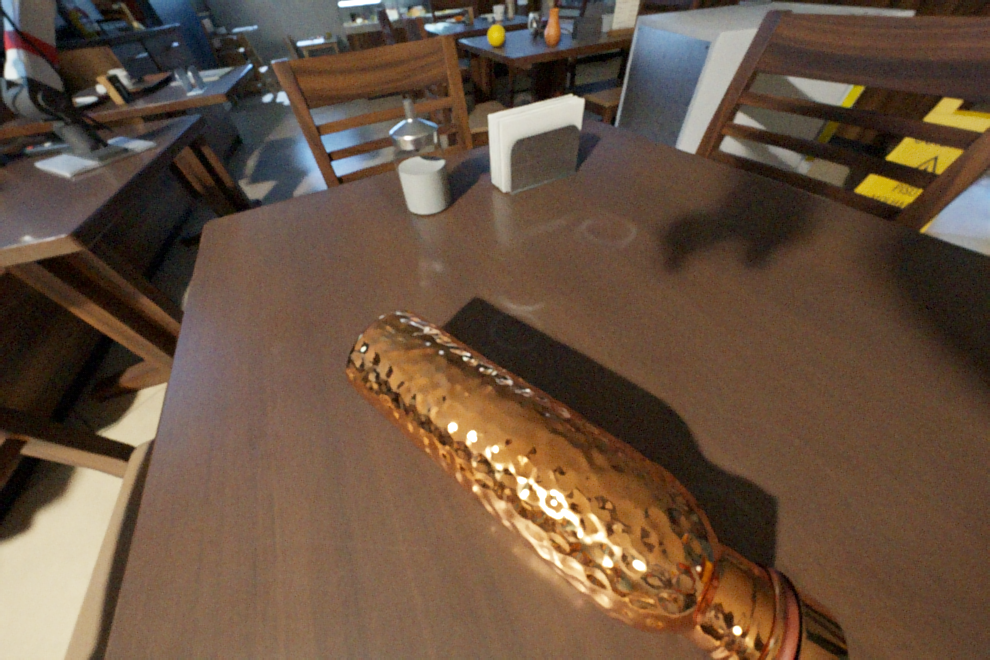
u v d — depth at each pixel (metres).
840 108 0.569
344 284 0.372
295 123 3.599
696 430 0.227
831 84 0.827
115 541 0.460
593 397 0.250
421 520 0.202
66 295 0.844
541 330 0.301
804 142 0.619
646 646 0.158
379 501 0.212
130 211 1.641
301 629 0.172
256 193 2.361
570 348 0.284
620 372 0.264
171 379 0.296
